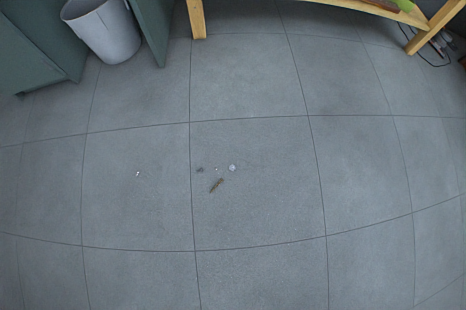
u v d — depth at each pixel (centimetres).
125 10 51.5
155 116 61.6
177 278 49.5
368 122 63.4
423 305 45.3
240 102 63.5
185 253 51.5
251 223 54.2
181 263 50.7
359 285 49.1
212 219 54.2
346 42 73.4
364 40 74.8
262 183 57.1
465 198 56.5
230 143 59.9
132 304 46.4
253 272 50.6
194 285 49.1
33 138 58.6
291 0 79.6
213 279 49.8
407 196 56.7
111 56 62.0
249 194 56.2
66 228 51.1
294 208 55.5
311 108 63.8
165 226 53.2
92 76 65.8
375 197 56.6
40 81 53.9
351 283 49.4
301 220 54.6
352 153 60.2
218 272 50.4
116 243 51.1
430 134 63.6
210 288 49.1
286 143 60.4
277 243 52.8
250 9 76.2
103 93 63.8
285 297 48.6
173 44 69.7
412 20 55.7
